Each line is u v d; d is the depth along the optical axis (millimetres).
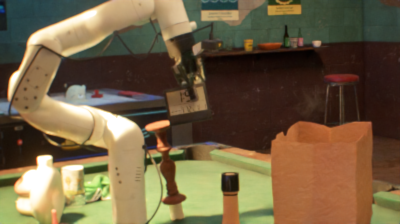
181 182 2653
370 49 8229
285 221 1344
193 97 1875
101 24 1779
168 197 2119
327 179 1318
